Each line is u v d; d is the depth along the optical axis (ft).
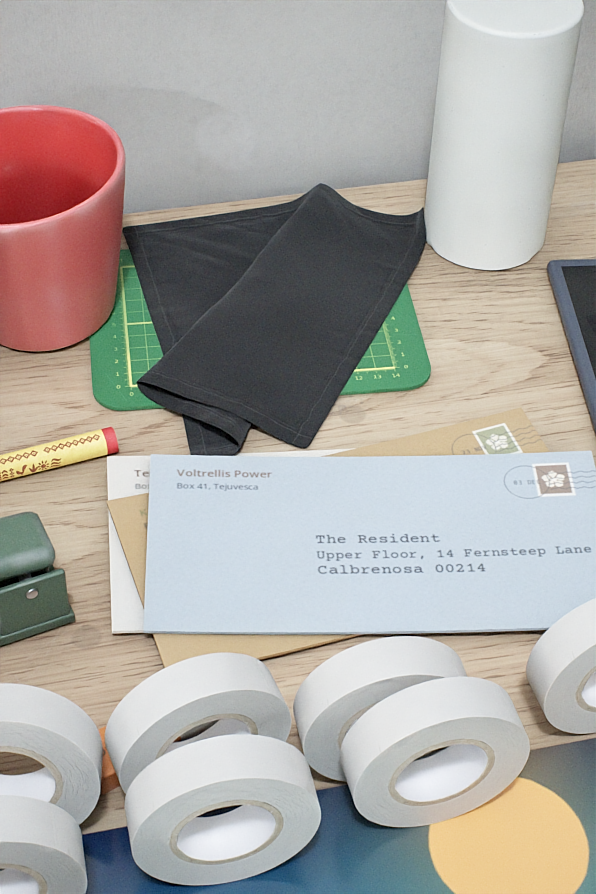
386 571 2.365
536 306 2.862
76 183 2.770
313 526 2.425
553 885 2.011
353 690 1.963
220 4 2.840
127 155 3.021
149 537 2.388
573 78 3.140
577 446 2.604
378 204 3.073
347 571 2.363
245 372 2.655
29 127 2.723
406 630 2.286
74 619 2.299
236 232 2.979
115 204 2.582
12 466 2.486
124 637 2.292
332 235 2.952
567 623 2.068
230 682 1.956
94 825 2.067
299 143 3.095
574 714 2.139
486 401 2.676
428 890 2.001
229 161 3.086
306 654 2.279
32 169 2.771
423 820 2.057
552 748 2.161
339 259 2.917
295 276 2.847
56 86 2.880
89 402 2.646
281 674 2.252
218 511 2.437
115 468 2.510
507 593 2.338
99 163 2.706
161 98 2.950
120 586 2.335
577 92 3.167
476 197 2.819
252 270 2.835
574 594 2.336
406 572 2.365
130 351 2.727
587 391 2.665
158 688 1.951
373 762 1.923
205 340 2.696
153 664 2.258
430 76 3.056
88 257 2.588
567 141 3.249
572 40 2.639
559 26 2.601
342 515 2.444
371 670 1.972
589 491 2.485
